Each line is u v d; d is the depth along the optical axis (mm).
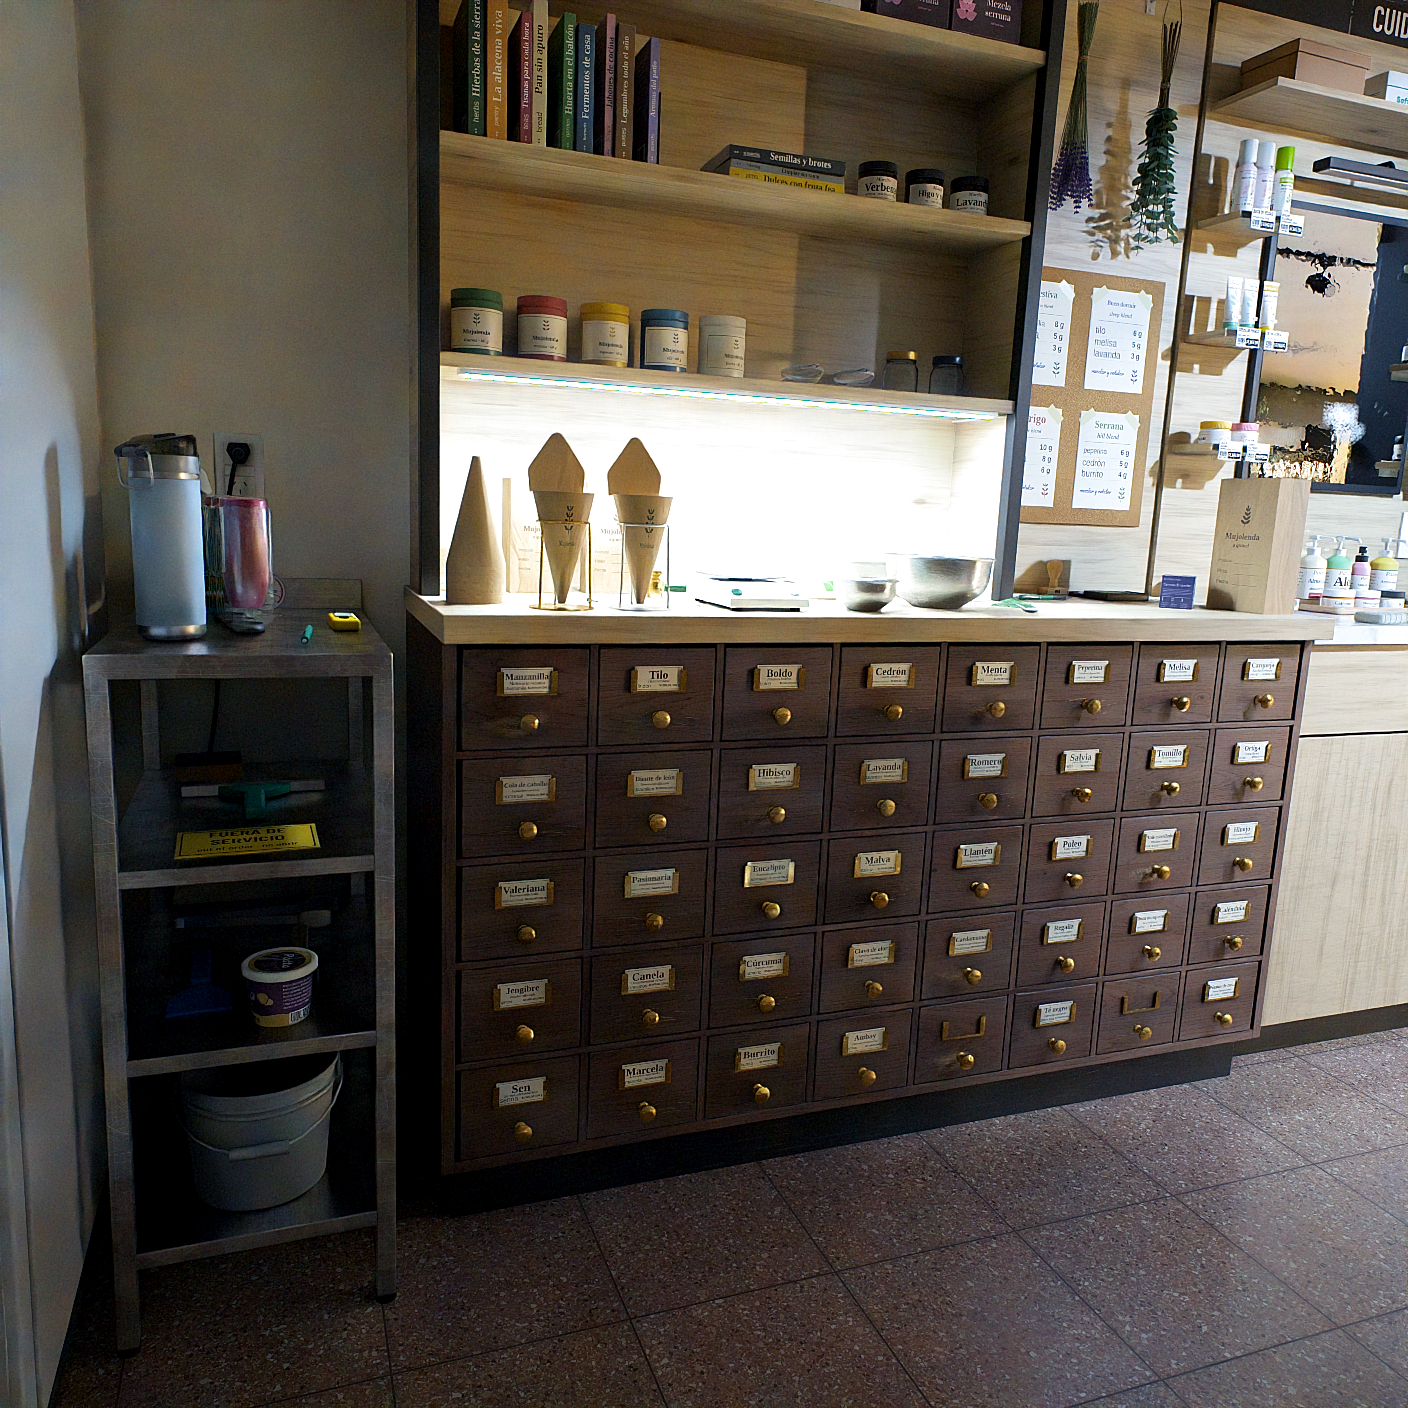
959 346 2227
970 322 2198
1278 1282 1662
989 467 2150
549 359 1799
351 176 1810
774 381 1889
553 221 1910
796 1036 1842
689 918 1734
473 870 1597
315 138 1783
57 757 1308
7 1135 1055
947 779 1859
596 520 1888
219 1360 1429
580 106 1717
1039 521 2357
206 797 1657
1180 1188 1884
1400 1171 1966
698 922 1741
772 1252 1677
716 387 1854
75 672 1436
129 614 1807
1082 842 1982
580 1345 1477
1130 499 2430
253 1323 1494
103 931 1328
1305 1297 1633
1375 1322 1589
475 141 1657
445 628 1484
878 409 1983
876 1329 1529
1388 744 2259
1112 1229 1767
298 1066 1653
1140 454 2419
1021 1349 1505
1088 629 1858
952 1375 1454
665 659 1645
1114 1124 2074
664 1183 1834
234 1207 1498
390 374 1883
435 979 1673
